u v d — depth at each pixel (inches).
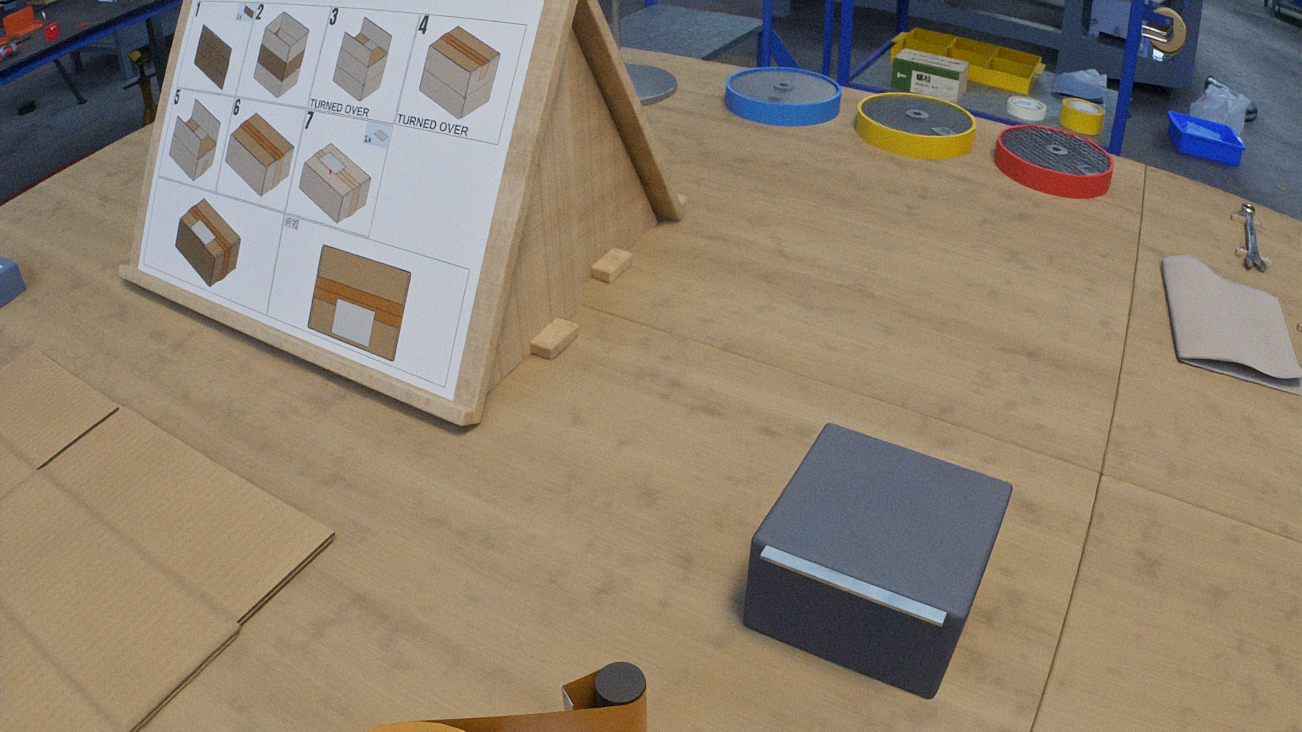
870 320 30.13
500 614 20.87
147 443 25.39
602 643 20.16
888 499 19.37
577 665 19.69
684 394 27.24
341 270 27.80
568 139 27.23
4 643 19.06
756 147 41.61
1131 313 30.30
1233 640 18.57
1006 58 91.73
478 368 25.61
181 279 31.67
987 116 77.14
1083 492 23.26
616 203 32.53
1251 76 164.89
